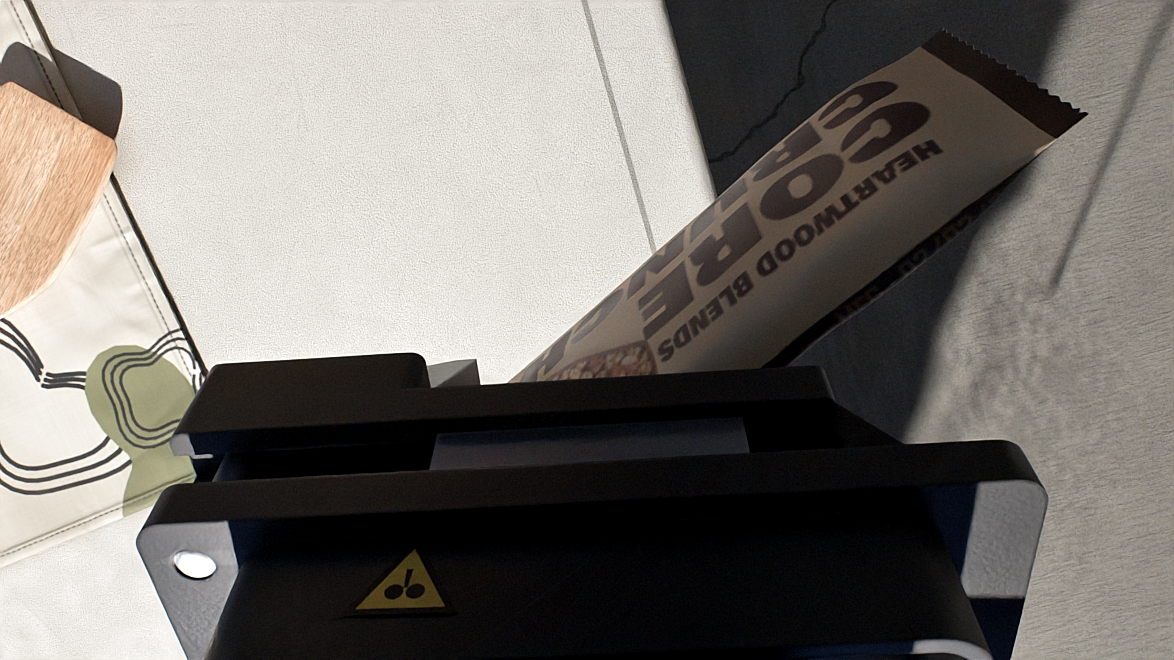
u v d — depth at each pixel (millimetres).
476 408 126
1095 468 1216
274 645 101
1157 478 1218
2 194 422
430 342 441
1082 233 1176
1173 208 1173
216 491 116
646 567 106
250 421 128
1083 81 1152
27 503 446
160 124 427
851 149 157
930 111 151
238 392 134
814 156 165
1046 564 1232
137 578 455
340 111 427
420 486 114
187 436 127
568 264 436
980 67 159
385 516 111
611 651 97
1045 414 1206
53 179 421
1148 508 1223
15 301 426
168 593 119
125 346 437
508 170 431
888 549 105
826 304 145
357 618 103
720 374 128
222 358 441
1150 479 1218
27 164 420
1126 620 1243
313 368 137
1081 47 1147
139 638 459
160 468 445
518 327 440
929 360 1196
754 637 97
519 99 426
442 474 116
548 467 115
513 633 99
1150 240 1178
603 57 424
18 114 416
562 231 434
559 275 437
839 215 146
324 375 136
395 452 132
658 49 424
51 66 420
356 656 99
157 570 116
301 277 436
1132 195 1171
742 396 124
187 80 424
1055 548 1229
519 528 112
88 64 423
